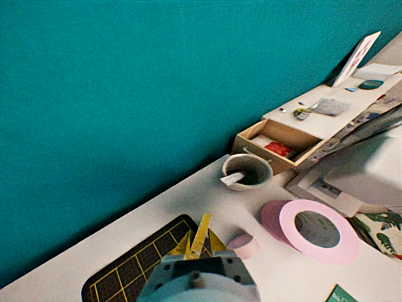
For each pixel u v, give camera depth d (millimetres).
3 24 72
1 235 196
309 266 243
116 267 263
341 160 453
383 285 220
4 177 134
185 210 330
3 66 82
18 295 248
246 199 337
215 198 345
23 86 93
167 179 419
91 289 244
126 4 91
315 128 395
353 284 223
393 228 371
